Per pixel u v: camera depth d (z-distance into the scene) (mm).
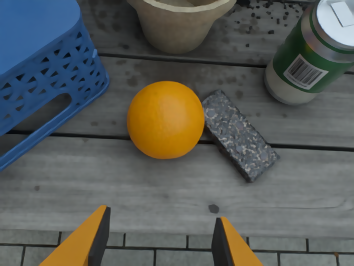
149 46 368
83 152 323
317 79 288
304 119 358
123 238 1155
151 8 265
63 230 299
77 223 301
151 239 1158
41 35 231
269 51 381
